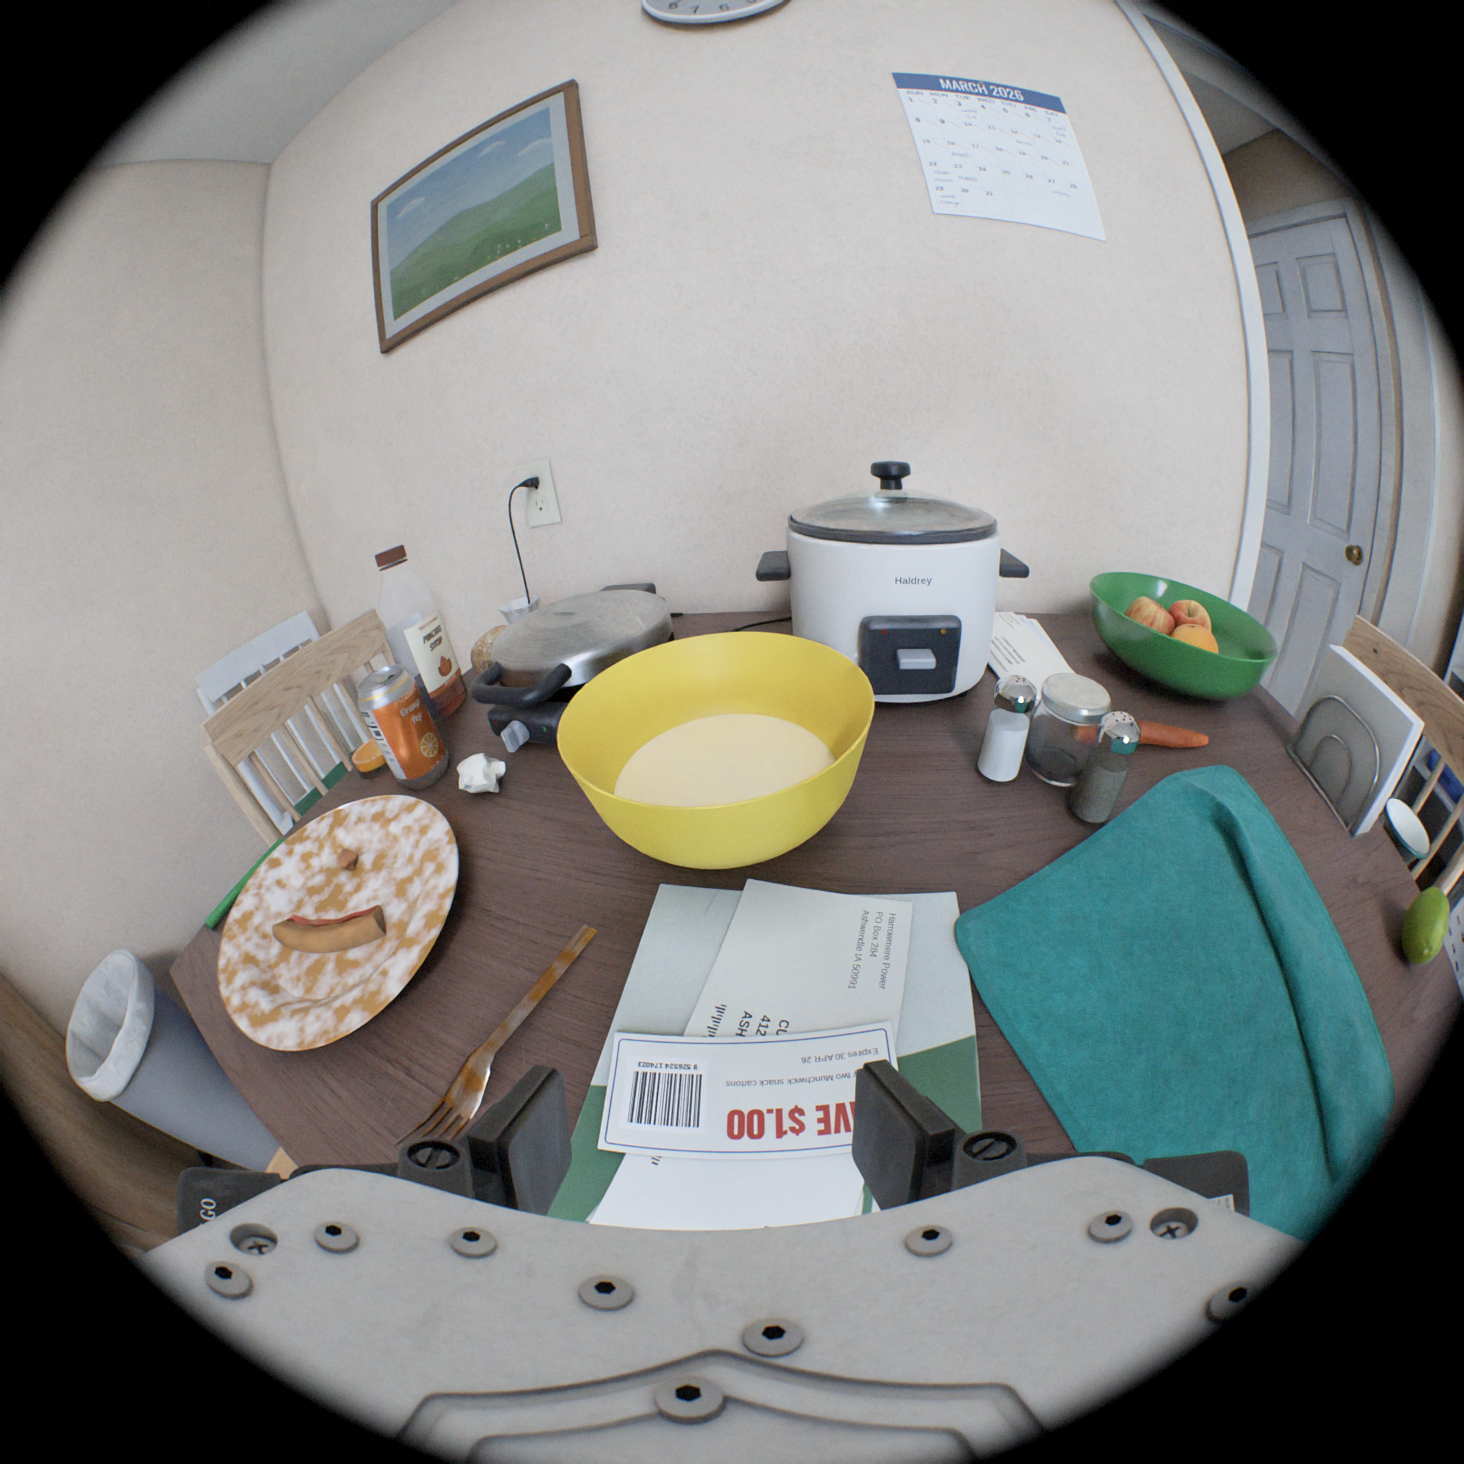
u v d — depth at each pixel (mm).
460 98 287
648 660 390
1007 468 532
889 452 573
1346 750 140
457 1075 172
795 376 550
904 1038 175
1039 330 411
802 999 204
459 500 772
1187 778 261
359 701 365
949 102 227
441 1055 185
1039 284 372
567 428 661
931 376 500
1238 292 200
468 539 812
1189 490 431
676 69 270
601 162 397
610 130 358
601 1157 137
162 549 526
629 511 714
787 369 547
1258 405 286
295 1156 96
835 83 255
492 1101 164
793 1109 152
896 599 369
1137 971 160
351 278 536
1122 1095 106
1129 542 514
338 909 273
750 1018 199
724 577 735
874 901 250
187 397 473
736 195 412
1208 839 207
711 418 609
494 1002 221
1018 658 476
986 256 377
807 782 224
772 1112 152
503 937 264
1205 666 289
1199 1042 103
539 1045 197
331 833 334
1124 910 196
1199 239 188
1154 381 375
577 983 234
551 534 767
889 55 190
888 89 241
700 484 666
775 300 496
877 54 194
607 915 278
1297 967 85
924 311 452
